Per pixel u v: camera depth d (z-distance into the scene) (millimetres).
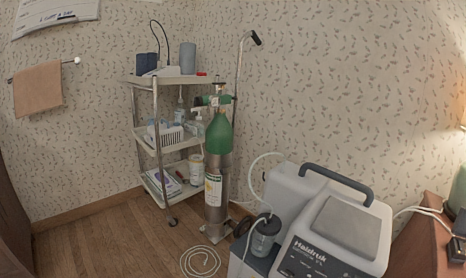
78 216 752
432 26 226
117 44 697
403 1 269
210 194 723
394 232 452
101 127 782
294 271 328
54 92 486
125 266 605
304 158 680
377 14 358
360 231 270
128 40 731
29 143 461
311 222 315
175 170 1161
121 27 673
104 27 607
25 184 448
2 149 287
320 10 483
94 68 655
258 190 899
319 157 634
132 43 754
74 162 702
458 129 247
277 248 502
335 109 553
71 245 574
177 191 926
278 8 584
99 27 587
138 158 982
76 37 518
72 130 658
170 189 883
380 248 236
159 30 832
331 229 280
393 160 443
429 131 338
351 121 523
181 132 783
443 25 183
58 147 612
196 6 898
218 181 691
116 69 745
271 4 598
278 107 710
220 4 773
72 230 662
